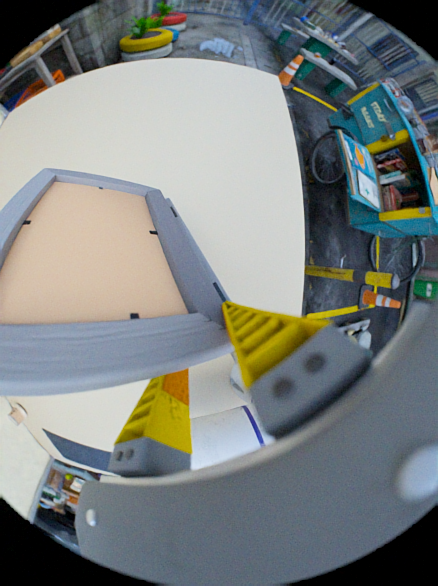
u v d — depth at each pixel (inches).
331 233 50.61
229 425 8.86
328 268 33.71
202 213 14.36
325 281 52.25
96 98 8.83
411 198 24.00
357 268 56.09
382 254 60.68
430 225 18.76
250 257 15.88
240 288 16.06
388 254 62.48
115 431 14.92
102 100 9.21
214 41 26.37
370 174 24.49
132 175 12.36
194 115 12.48
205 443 7.64
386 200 26.14
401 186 22.94
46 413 11.89
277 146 14.95
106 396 14.23
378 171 26.25
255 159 14.66
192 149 13.19
